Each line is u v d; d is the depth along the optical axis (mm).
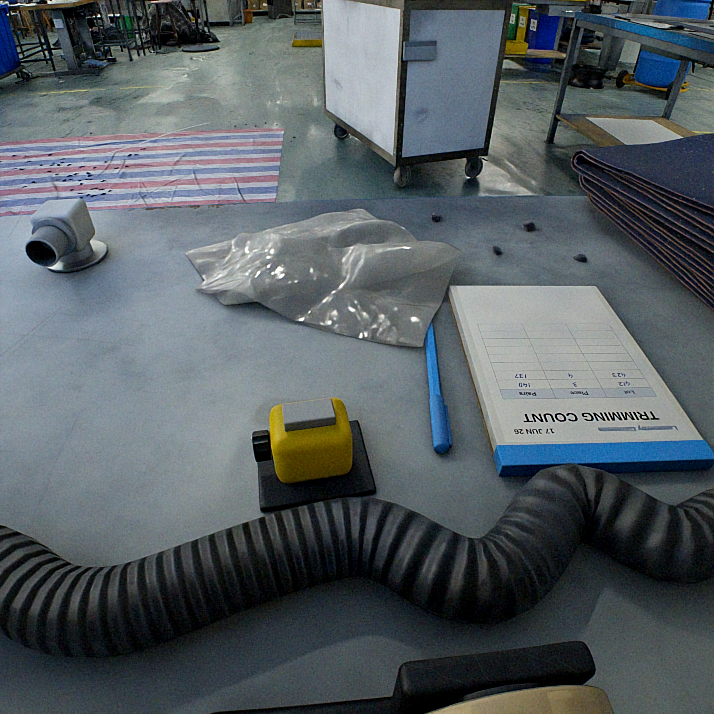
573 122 3061
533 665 157
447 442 316
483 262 512
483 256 522
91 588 208
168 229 567
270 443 295
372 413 346
